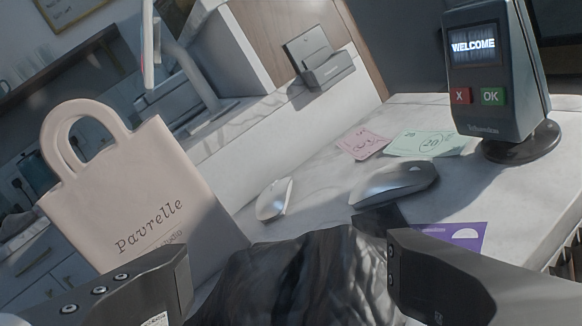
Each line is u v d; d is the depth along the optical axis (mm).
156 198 434
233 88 802
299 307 313
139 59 1563
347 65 601
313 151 664
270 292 327
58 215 385
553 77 1855
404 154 487
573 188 277
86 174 393
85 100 380
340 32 641
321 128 662
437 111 544
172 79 911
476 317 87
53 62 1257
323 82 590
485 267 93
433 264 105
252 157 621
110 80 1531
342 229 310
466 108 350
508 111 304
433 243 116
